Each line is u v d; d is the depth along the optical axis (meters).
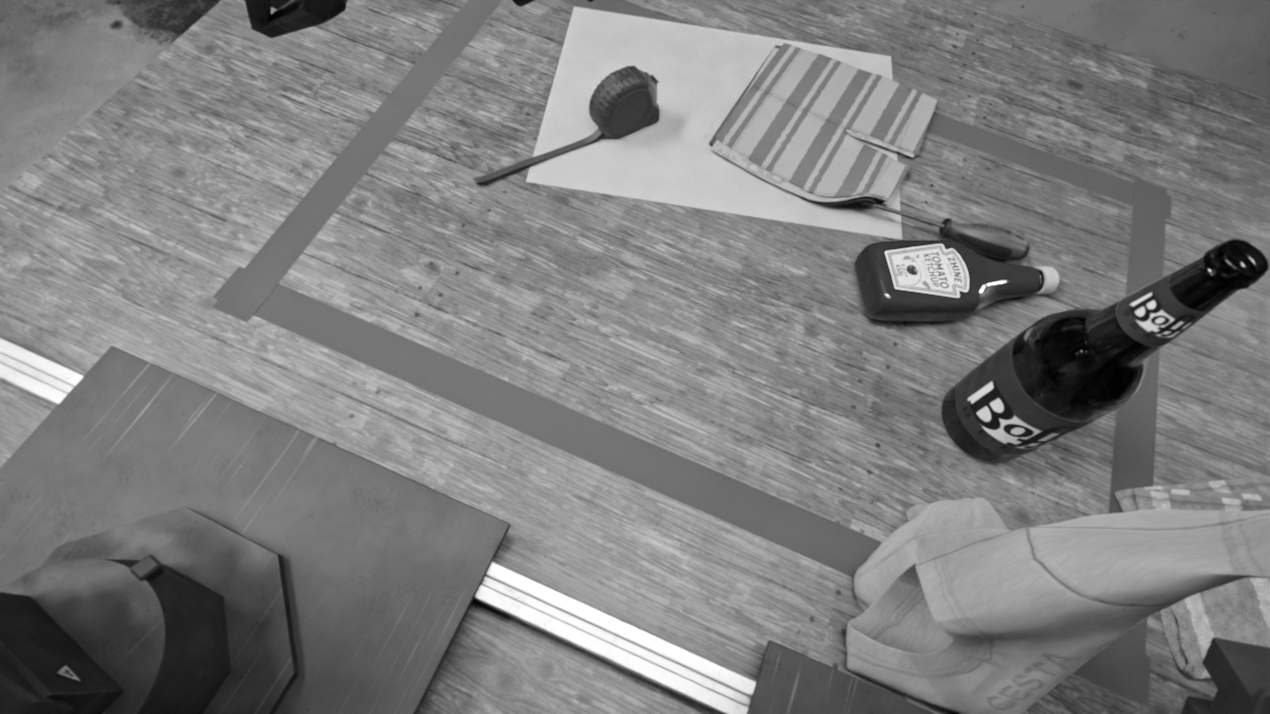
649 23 0.838
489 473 0.564
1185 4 1.069
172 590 0.415
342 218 0.669
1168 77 0.871
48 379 0.545
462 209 0.686
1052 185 0.767
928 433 0.613
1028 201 0.752
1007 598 0.362
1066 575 0.334
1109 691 0.524
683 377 0.619
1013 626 0.369
